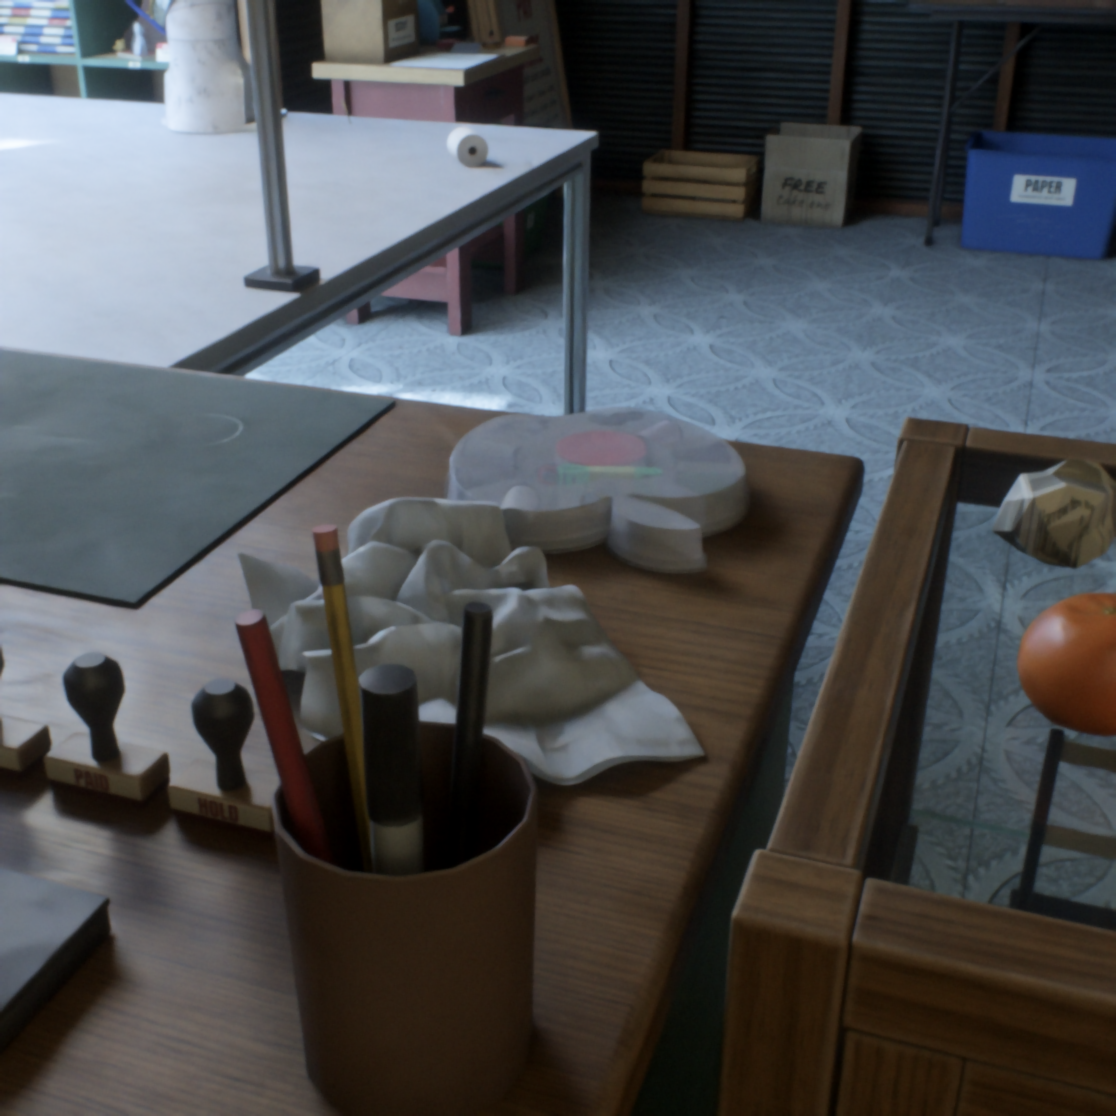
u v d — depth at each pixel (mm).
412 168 2010
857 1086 493
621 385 3710
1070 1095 463
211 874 539
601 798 582
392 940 395
